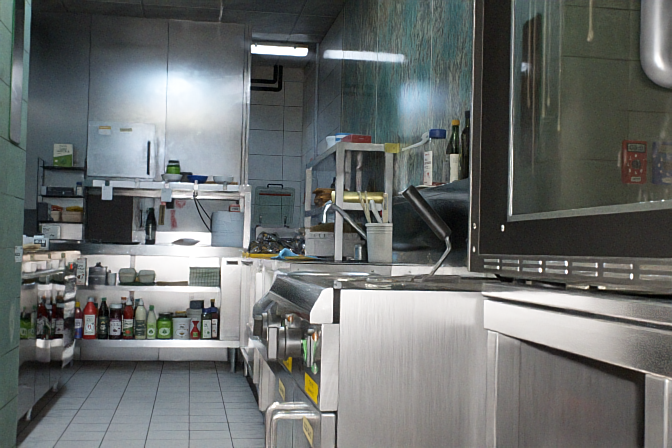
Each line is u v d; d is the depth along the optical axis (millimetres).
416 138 4322
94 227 7992
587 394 1211
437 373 1177
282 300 1490
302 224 8618
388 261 3928
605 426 1215
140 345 6296
